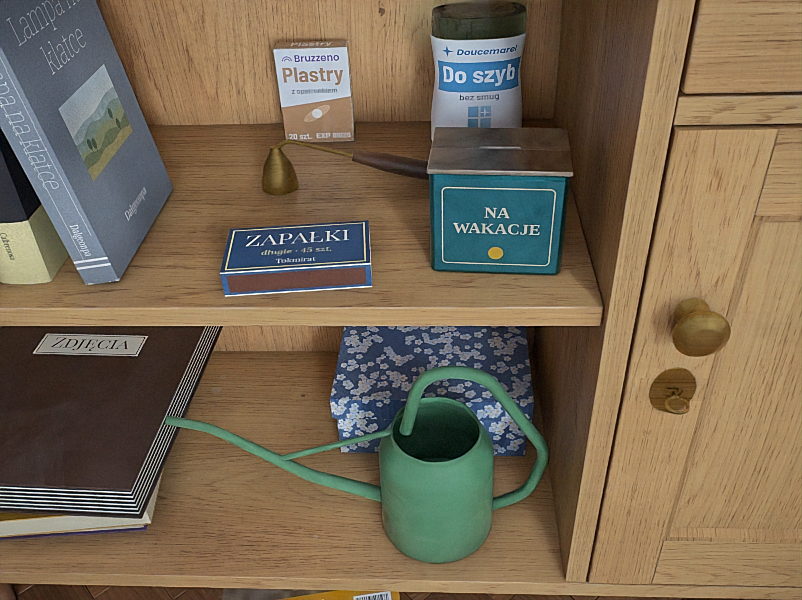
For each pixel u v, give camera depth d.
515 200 0.544
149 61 0.795
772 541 0.683
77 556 0.782
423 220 0.654
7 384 0.834
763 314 0.540
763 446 0.620
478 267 0.582
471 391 0.825
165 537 0.797
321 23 0.762
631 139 0.469
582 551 0.707
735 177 0.468
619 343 0.554
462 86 0.698
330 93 0.754
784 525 0.680
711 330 0.499
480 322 0.561
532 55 0.772
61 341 0.890
